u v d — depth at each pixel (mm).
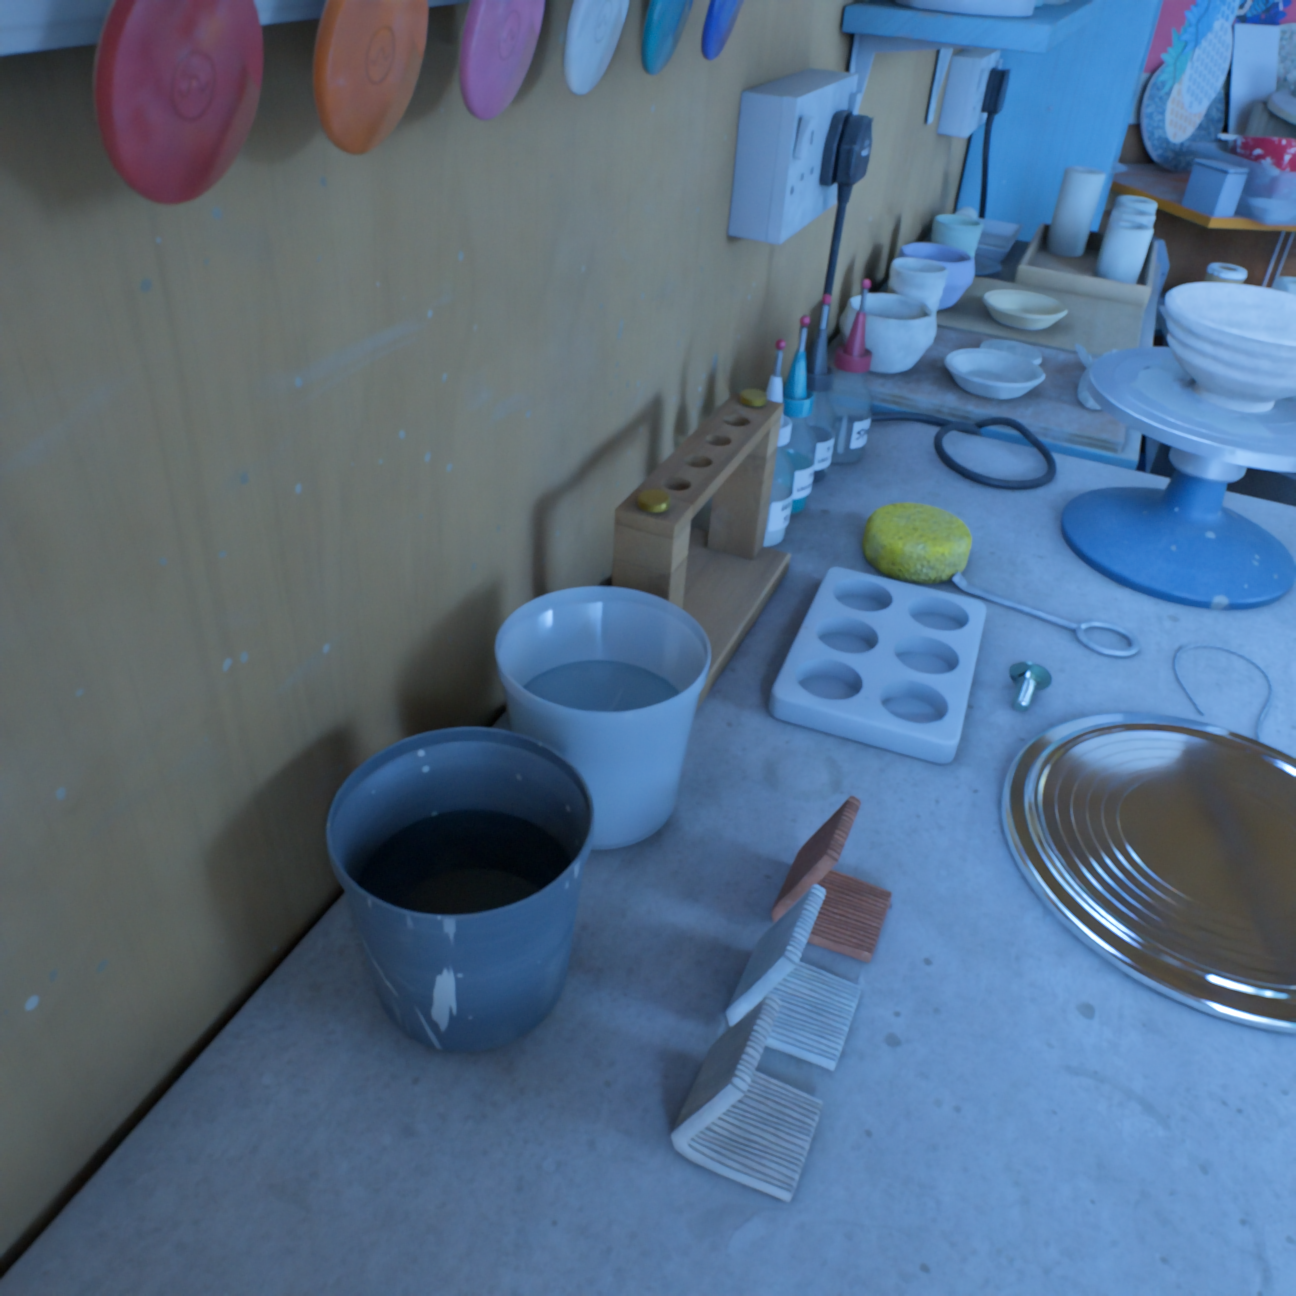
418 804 416
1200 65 1807
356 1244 336
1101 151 1460
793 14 684
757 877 473
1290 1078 403
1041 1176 367
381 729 458
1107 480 827
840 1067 398
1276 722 586
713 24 480
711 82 590
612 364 575
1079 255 1342
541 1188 355
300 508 364
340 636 409
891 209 1155
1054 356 1018
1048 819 502
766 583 648
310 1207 345
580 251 502
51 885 306
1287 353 601
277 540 357
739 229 682
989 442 873
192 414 306
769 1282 334
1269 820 509
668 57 462
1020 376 942
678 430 707
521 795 419
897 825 505
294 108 308
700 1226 347
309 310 339
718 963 434
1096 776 528
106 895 329
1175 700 597
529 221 451
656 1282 332
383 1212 345
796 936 381
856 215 1009
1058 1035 414
